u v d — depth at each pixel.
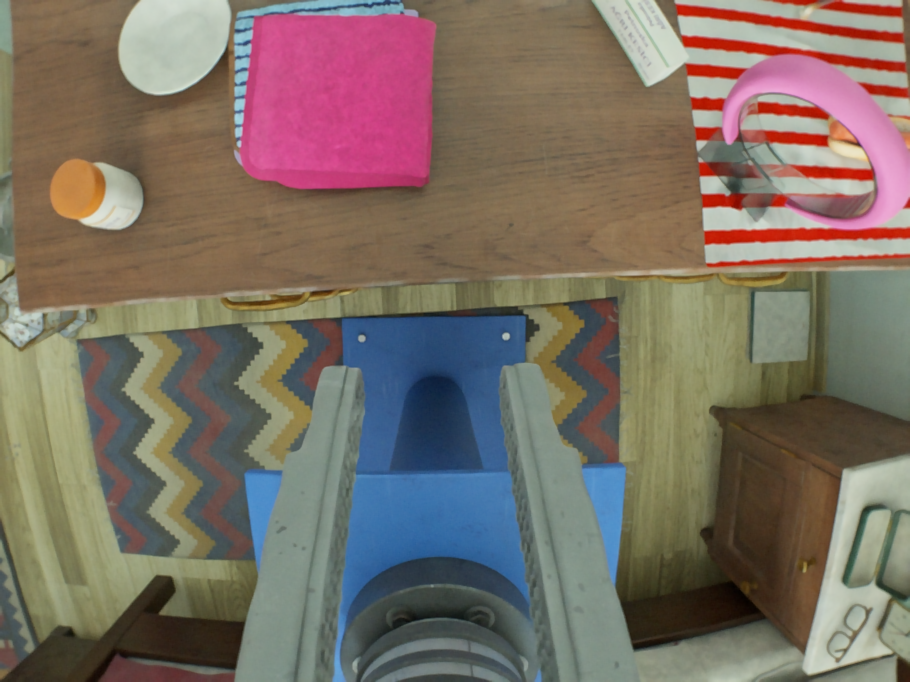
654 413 1.344
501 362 1.289
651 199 0.424
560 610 0.086
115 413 1.270
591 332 1.305
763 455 1.062
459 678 0.300
